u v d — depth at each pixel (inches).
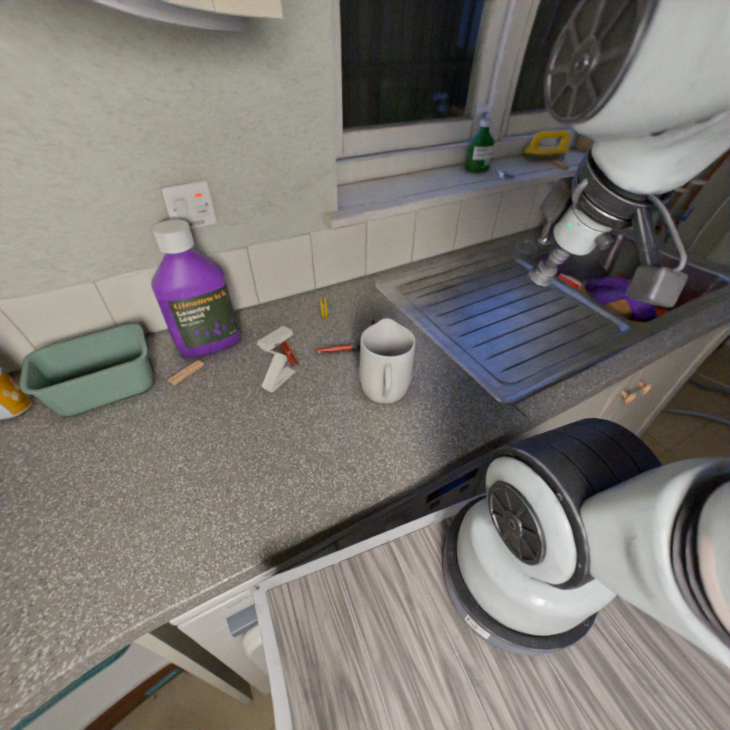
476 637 16.68
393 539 19.73
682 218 66.57
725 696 16.27
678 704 15.84
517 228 50.45
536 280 15.68
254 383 30.66
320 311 37.77
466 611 16.19
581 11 7.75
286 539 22.07
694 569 8.04
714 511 7.90
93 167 25.71
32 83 23.11
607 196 11.05
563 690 15.55
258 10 16.12
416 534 19.87
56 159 24.80
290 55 27.18
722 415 76.53
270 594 17.75
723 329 44.31
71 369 29.81
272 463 25.54
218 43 25.06
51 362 28.80
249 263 35.27
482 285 41.99
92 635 18.69
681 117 7.14
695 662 16.69
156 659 32.98
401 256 43.60
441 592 17.97
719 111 6.93
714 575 7.68
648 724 15.37
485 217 46.37
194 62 25.01
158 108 25.47
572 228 13.00
